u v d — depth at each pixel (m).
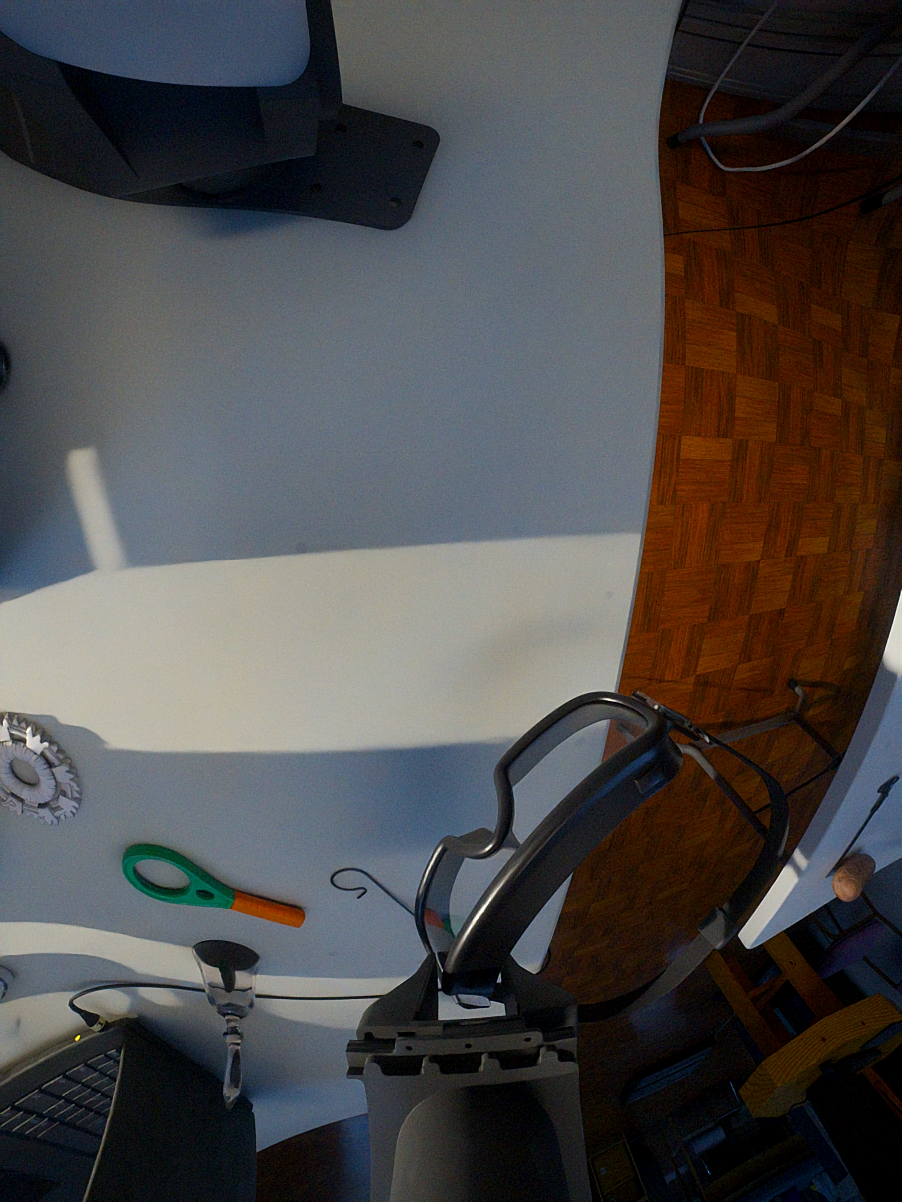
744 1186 5.001
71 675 0.294
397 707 0.359
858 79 0.865
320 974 0.469
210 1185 0.466
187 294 0.234
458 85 0.213
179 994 0.450
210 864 0.377
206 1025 0.489
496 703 0.377
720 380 1.125
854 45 0.657
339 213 0.228
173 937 0.406
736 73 0.808
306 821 0.379
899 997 2.521
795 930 3.066
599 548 0.350
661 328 0.302
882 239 1.065
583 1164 0.134
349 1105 0.702
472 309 0.275
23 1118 0.444
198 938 0.412
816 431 1.250
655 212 0.268
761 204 0.955
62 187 0.191
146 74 0.089
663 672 1.409
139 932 0.396
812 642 1.559
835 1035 1.735
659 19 0.222
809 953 2.926
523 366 0.294
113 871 0.360
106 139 0.100
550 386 0.302
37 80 0.088
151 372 0.245
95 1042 0.433
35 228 0.194
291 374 0.266
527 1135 0.121
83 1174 0.522
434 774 0.389
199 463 0.271
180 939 0.409
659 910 1.987
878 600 1.618
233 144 0.115
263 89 0.095
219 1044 0.516
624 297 0.289
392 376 0.280
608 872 1.729
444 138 0.227
